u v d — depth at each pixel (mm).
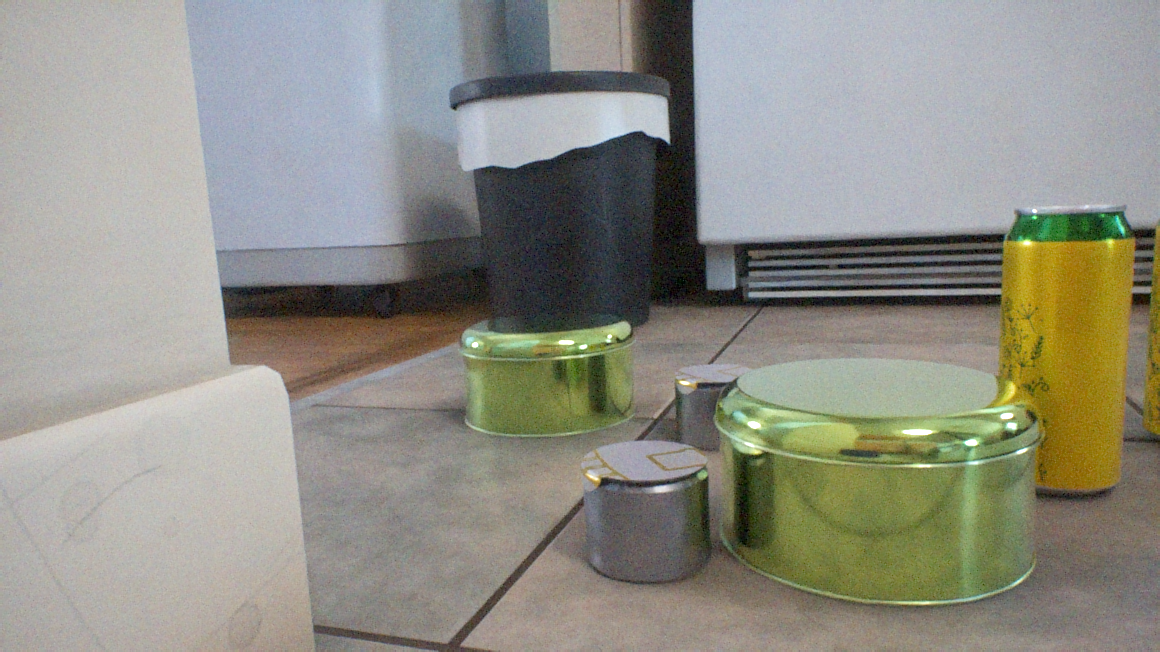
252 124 1313
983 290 1143
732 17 1117
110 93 249
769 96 1118
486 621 341
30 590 214
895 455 326
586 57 1314
